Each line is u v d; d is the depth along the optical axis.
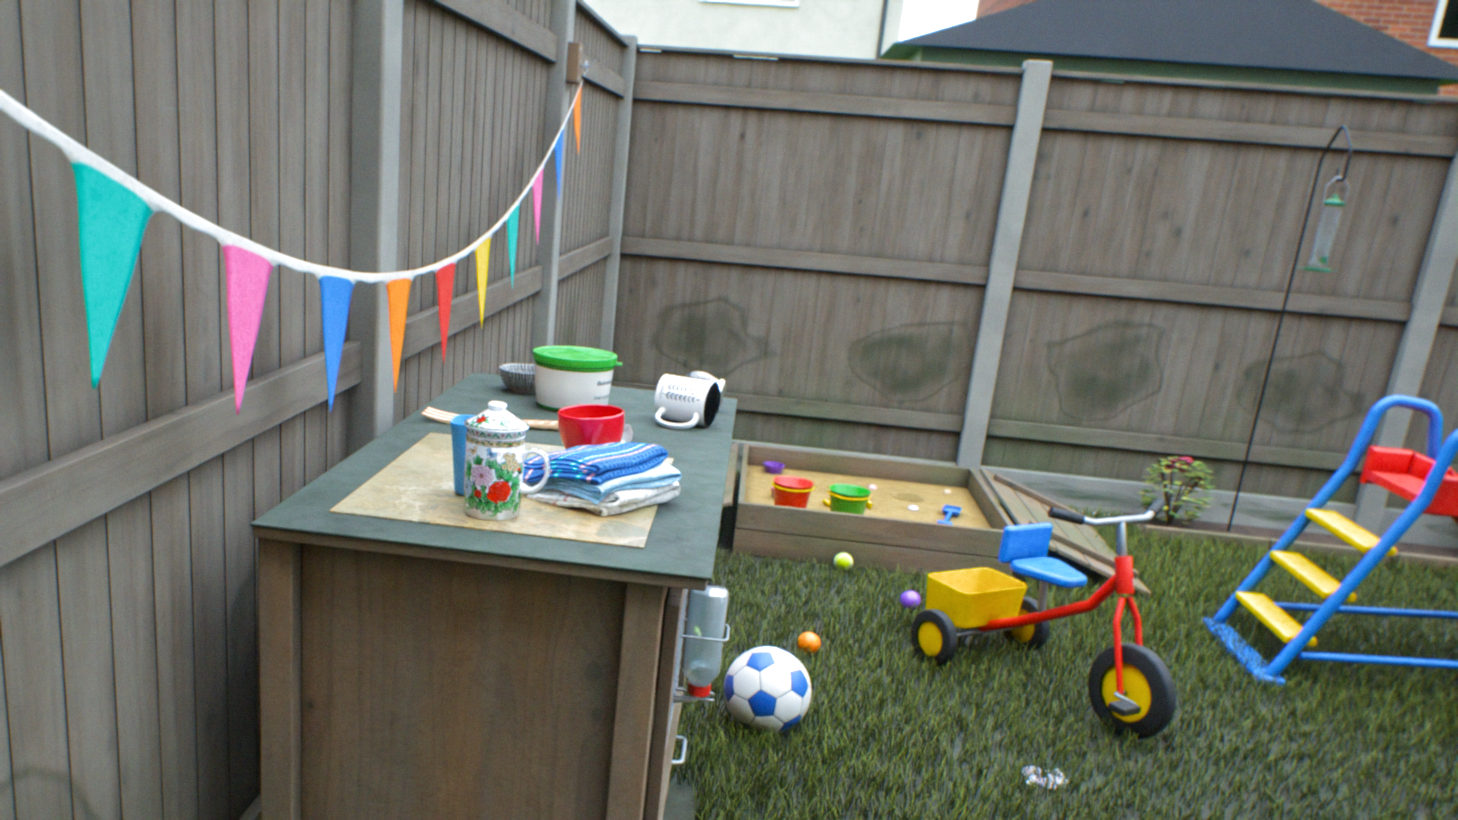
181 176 1.404
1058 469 5.432
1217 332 5.164
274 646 1.512
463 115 2.643
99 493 1.261
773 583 4.134
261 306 1.414
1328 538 5.184
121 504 1.310
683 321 5.485
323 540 1.439
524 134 3.309
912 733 3.073
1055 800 2.785
